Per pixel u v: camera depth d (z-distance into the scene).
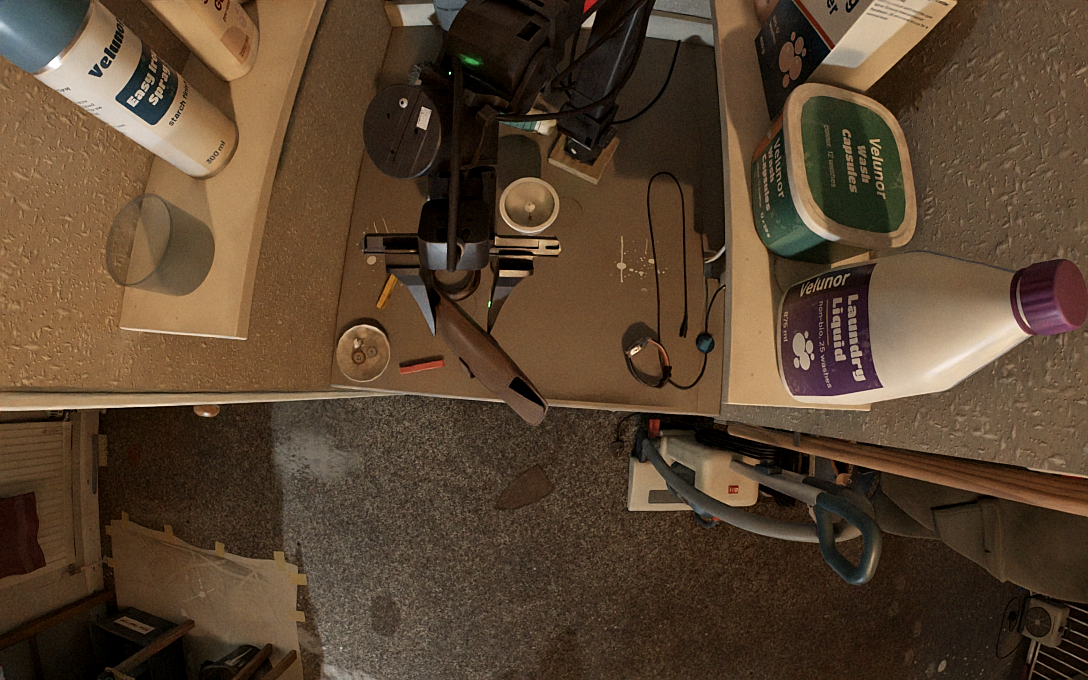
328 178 0.643
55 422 1.331
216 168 0.295
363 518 1.577
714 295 0.685
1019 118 0.192
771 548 1.564
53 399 0.268
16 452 1.134
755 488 1.038
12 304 0.193
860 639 1.526
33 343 0.212
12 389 0.235
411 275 0.360
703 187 0.742
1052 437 0.176
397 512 1.579
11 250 0.188
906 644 1.519
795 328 0.325
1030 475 0.211
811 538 0.676
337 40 0.582
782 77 0.341
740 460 1.042
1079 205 0.158
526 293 0.727
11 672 0.960
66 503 1.355
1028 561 0.520
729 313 0.366
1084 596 0.412
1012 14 0.177
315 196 0.612
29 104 0.178
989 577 1.536
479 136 0.302
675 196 0.740
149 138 0.230
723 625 1.541
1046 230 0.183
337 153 0.659
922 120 0.284
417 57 0.763
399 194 0.741
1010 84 0.193
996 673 1.489
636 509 1.533
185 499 1.577
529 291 0.728
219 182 0.299
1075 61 0.143
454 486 1.587
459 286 0.728
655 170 0.744
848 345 0.260
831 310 0.279
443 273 0.730
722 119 0.386
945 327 0.185
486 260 0.297
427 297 0.390
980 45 0.210
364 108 0.729
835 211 0.282
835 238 0.283
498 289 0.391
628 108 0.753
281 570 1.556
